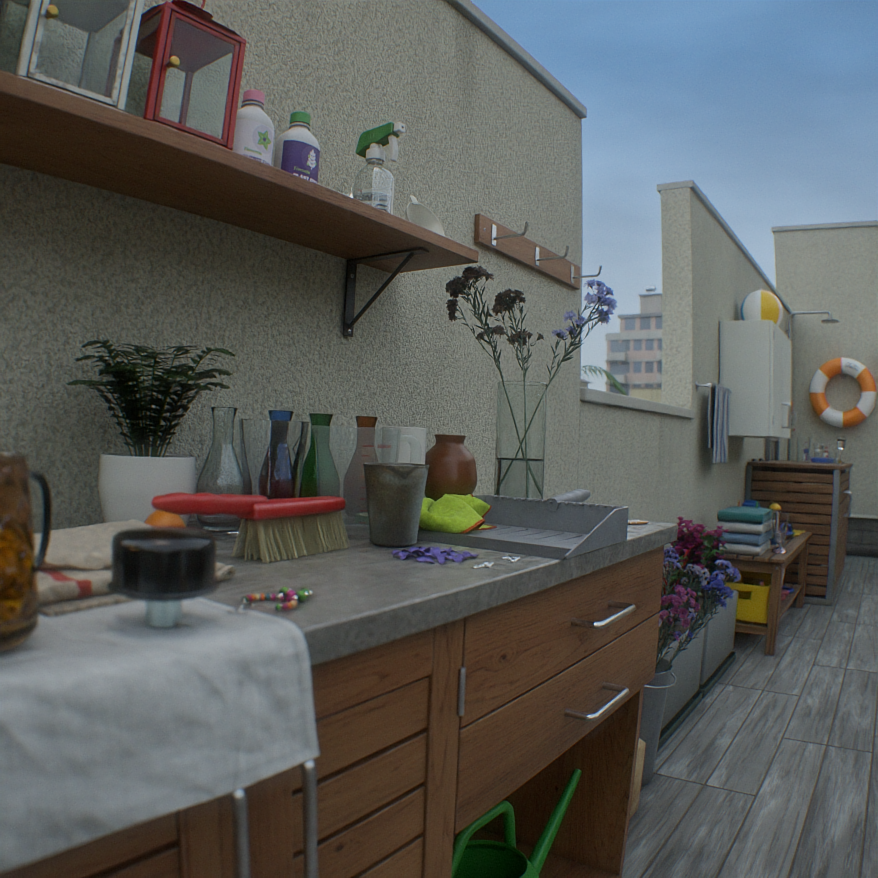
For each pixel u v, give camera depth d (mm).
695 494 3198
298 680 455
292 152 985
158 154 742
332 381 1234
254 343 1087
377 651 573
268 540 719
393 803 601
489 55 1646
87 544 558
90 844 359
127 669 362
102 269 865
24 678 319
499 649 737
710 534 2843
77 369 843
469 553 816
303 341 1174
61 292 819
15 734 298
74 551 525
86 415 855
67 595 464
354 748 555
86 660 359
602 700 991
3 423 762
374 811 584
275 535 733
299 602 553
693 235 3155
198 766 383
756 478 4155
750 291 4322
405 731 611
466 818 693
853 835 1413
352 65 1244
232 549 779
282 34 1097
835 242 5806
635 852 1427
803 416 5971
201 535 453
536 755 820
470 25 1574
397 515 846
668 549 2034
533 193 1833
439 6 1468
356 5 1244
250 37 1041
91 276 853
